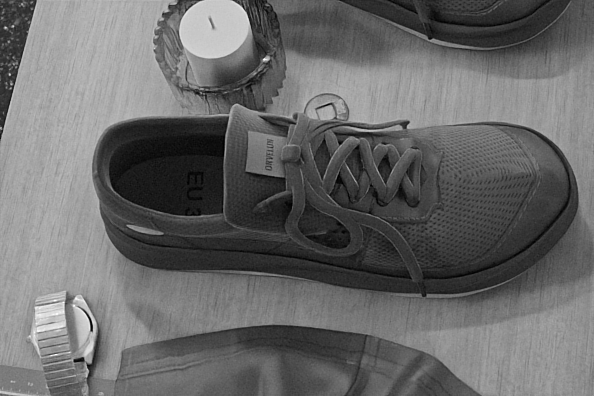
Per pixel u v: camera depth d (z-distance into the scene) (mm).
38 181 796
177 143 748
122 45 824
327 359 730
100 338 755
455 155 718
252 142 688
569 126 771
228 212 683
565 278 738
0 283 774
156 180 760
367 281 734
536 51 792
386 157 711
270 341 735
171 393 731
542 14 765
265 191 689
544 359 722
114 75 817
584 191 756
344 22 813
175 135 737
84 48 826
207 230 703
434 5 775
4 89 1987
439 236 708
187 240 724
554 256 743
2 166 802
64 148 802
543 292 736
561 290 736
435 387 716
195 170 758
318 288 752
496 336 730
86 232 780
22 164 801
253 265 742
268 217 694
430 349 731
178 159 760
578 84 781
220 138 739
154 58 818
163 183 759
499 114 779
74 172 795
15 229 786
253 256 735
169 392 732
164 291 761
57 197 790
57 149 802
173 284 762
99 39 827
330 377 723
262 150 689
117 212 704
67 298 752
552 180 707
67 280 770
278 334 739
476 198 709
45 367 702
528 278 740
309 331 741
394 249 710
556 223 710
